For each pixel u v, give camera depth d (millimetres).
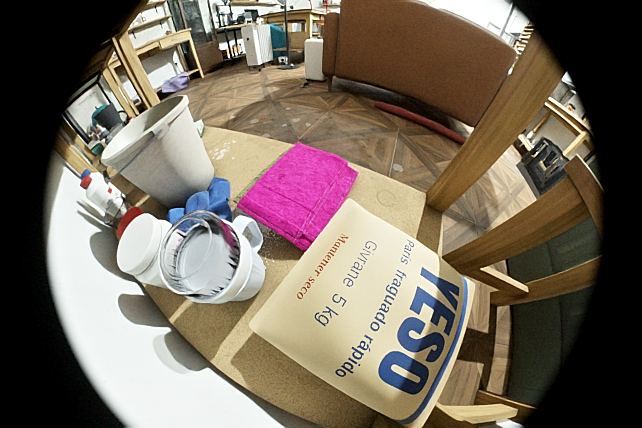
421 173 657
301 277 202
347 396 172
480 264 245
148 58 1004
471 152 212
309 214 292
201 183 323
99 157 499
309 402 165
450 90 679
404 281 159
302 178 326
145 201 328
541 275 264
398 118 937
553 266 228
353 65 835
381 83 867
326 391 176
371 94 1154
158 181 222
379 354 121
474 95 612
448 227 519
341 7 532
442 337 131
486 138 176
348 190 345
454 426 90
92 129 713
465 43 419
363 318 140
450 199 311
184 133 228
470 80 562
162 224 182
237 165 398
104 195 214
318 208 306
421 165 687
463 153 240
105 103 746
